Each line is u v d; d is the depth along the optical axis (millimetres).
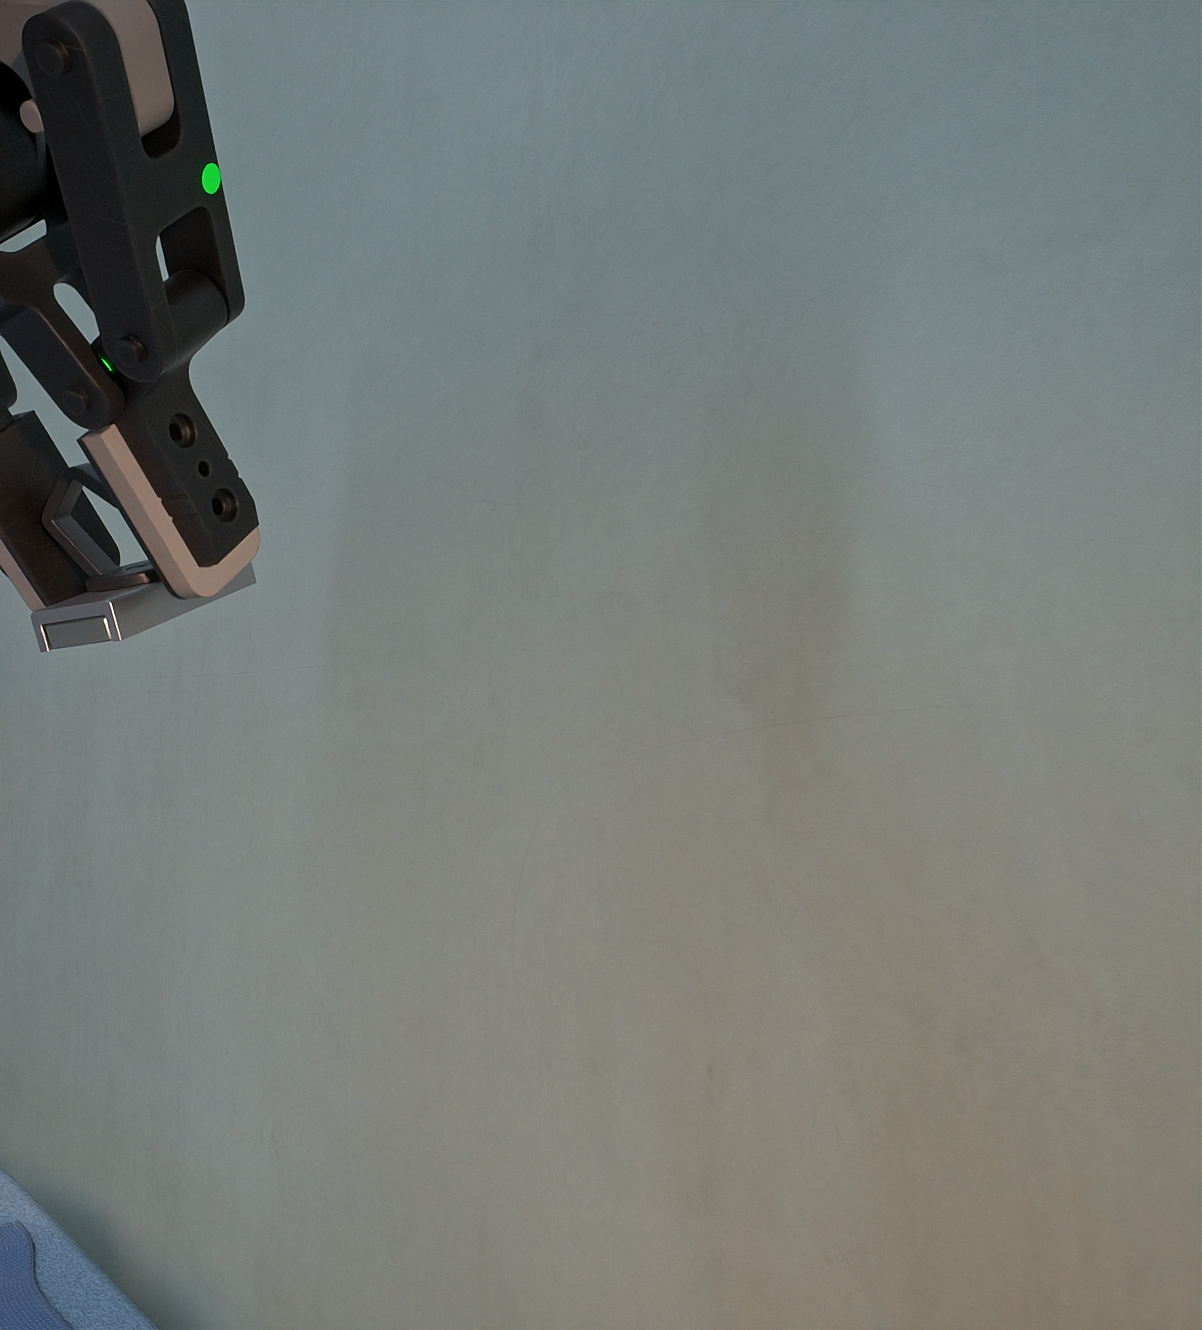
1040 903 257
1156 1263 235
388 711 477
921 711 282
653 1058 350
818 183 313
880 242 297
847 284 304
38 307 248
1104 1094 245
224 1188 583
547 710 395
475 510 433
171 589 279
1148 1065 238
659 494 356
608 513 375
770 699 319
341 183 525
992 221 272
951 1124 272
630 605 365
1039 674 259
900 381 290
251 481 589
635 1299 352
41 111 221
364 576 496
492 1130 411
